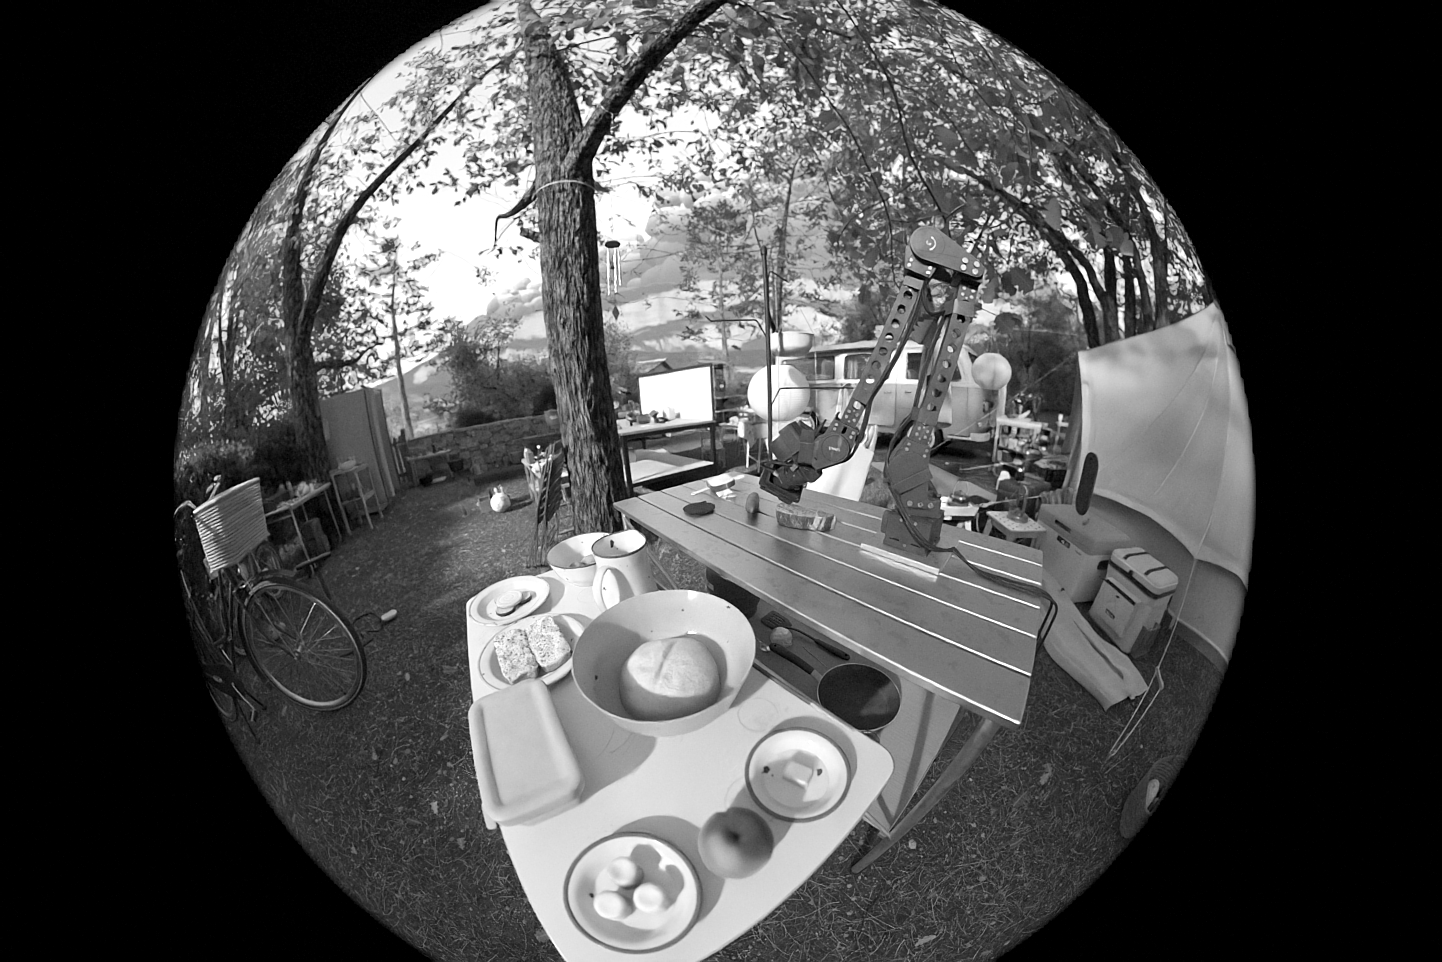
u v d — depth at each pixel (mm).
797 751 325
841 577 517
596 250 1744
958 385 4012
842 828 230
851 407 557
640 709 352
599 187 2196
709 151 2573
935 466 4183
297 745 451
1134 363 1267
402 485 5214
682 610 506
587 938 114
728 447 6301
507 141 1871
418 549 2400
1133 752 346
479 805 632
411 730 820
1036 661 978
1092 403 1592
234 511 388
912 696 716
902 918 318
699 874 199
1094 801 317
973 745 266
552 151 1309
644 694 362
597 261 1807
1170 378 937
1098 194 1786
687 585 1869
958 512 2073
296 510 2246
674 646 430
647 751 339
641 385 4927
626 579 530
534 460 3251
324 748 542
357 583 1771
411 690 1007
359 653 844
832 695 764
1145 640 660
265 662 717
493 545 2482
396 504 3898
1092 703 662
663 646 425
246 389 1637
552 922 129
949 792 628
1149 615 671
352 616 1396
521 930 291
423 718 891
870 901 396
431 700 986
